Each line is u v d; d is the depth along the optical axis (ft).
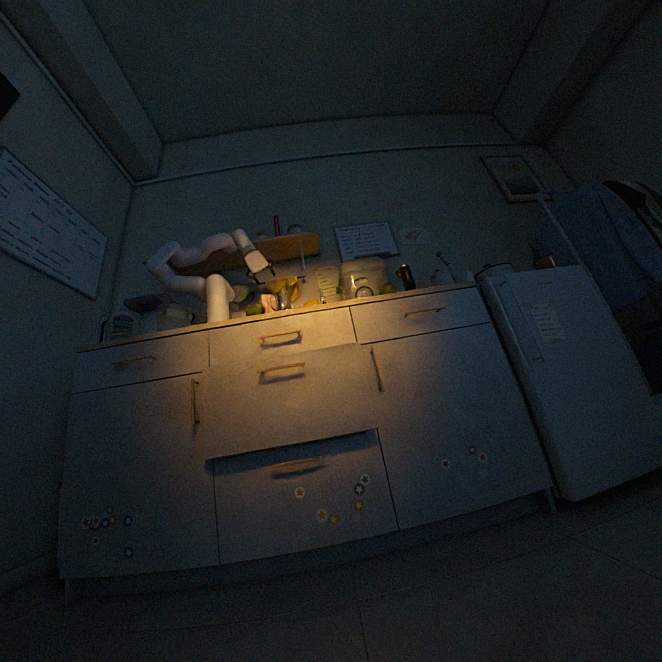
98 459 2.277
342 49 5.024
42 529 2.632
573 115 5.338
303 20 4.421
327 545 2.066
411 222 5.246
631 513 1.796
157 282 4.735
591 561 1.465
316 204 5.410
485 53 5.315
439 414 2.443
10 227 2.775
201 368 2.596
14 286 2.819
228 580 2.128
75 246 3.834
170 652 1.381
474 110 6.740
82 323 3.854
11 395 2.624
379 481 2.241
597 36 3.842
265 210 5.352
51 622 1.661
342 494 2.205
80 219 3.980
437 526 2.286
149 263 3.333
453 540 2.191
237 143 6.193
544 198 5.511
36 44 2.958
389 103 6.328
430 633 1.287
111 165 4.926
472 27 4.780
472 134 6.418
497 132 6.498
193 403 2.356
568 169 5.864
